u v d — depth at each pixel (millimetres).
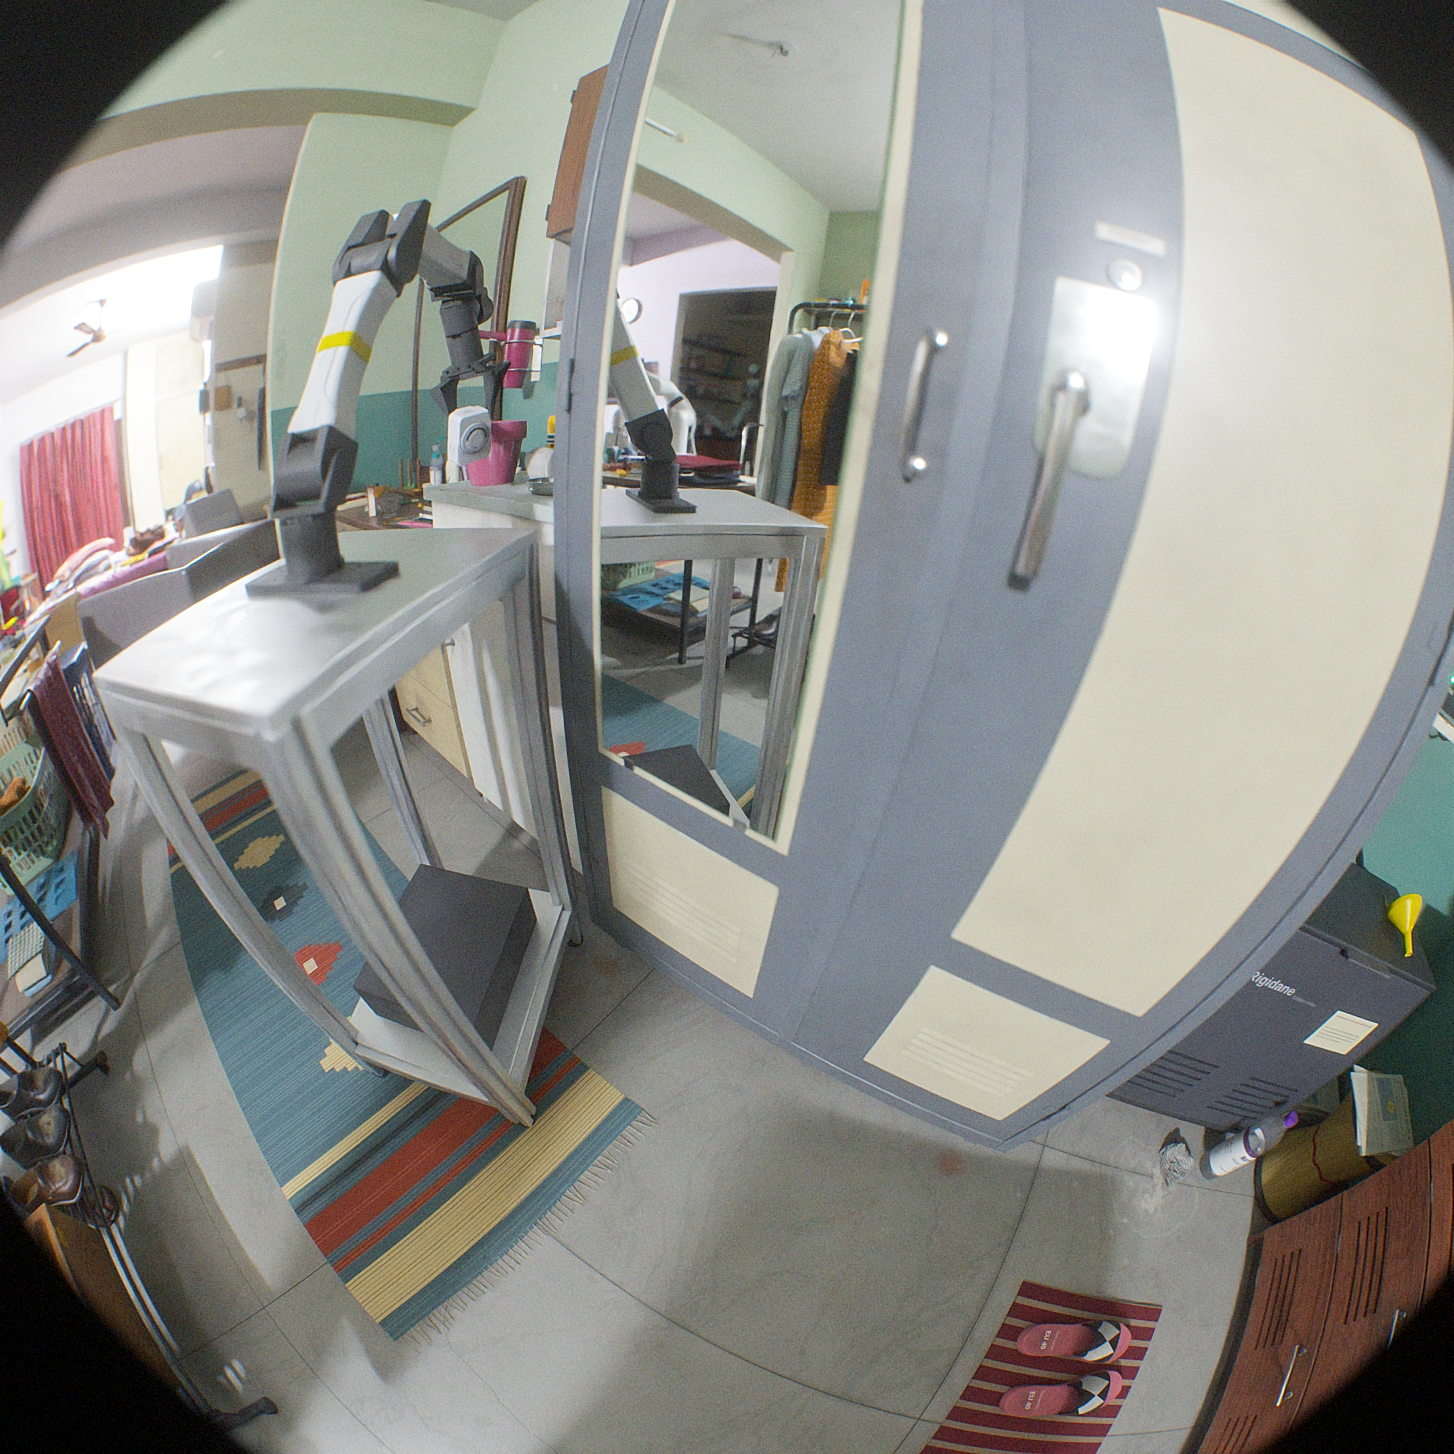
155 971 550
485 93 722
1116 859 365
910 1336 379
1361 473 147
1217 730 283
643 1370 316
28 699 332
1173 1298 289
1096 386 246
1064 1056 471
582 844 849
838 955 607
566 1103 713
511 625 622
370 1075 637
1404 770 178
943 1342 359
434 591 387
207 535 1229
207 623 298
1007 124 167
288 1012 666
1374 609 172
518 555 553
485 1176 556
